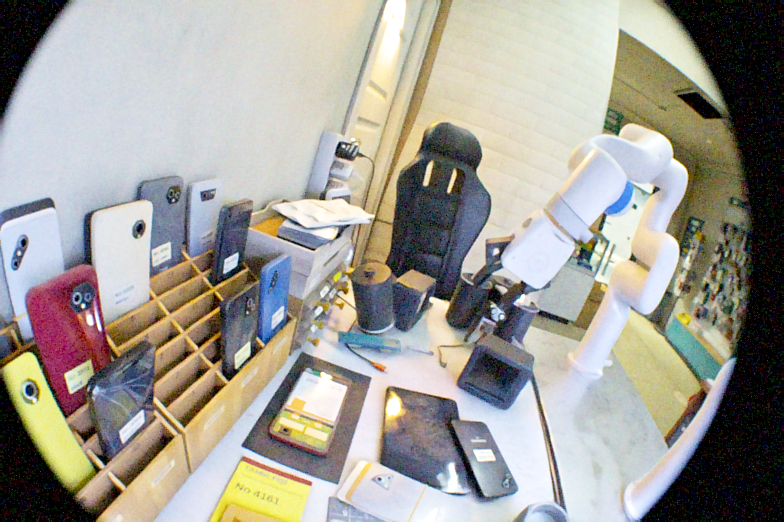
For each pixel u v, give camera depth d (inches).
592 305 118.35
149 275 14.28
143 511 7.50
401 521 11.94
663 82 90.59
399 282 28.70
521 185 68.72
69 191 9.08
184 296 15.65
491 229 72.60
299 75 23.48
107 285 10.53
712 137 97.21
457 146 55.38
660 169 19.79
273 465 13.72
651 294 23.91
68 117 7.81
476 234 59.89
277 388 18.91
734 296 91.40
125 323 11.59
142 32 9.28
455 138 54.94
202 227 17.91
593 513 12.79
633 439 19.98
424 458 16.10
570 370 30.20
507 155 67.90
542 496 14.23
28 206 7.13
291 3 17.87
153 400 9.36
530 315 28.40
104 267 10.17
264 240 20.19
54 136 7.49
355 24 28.65
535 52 60.14
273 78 20.40
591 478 15.97
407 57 63.64
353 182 61.05
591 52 56.25
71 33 6.11
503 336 29.56
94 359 8.61
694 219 144.36
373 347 25.84
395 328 29.34
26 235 7.06
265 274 16.24
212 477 11.77
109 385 6.57
